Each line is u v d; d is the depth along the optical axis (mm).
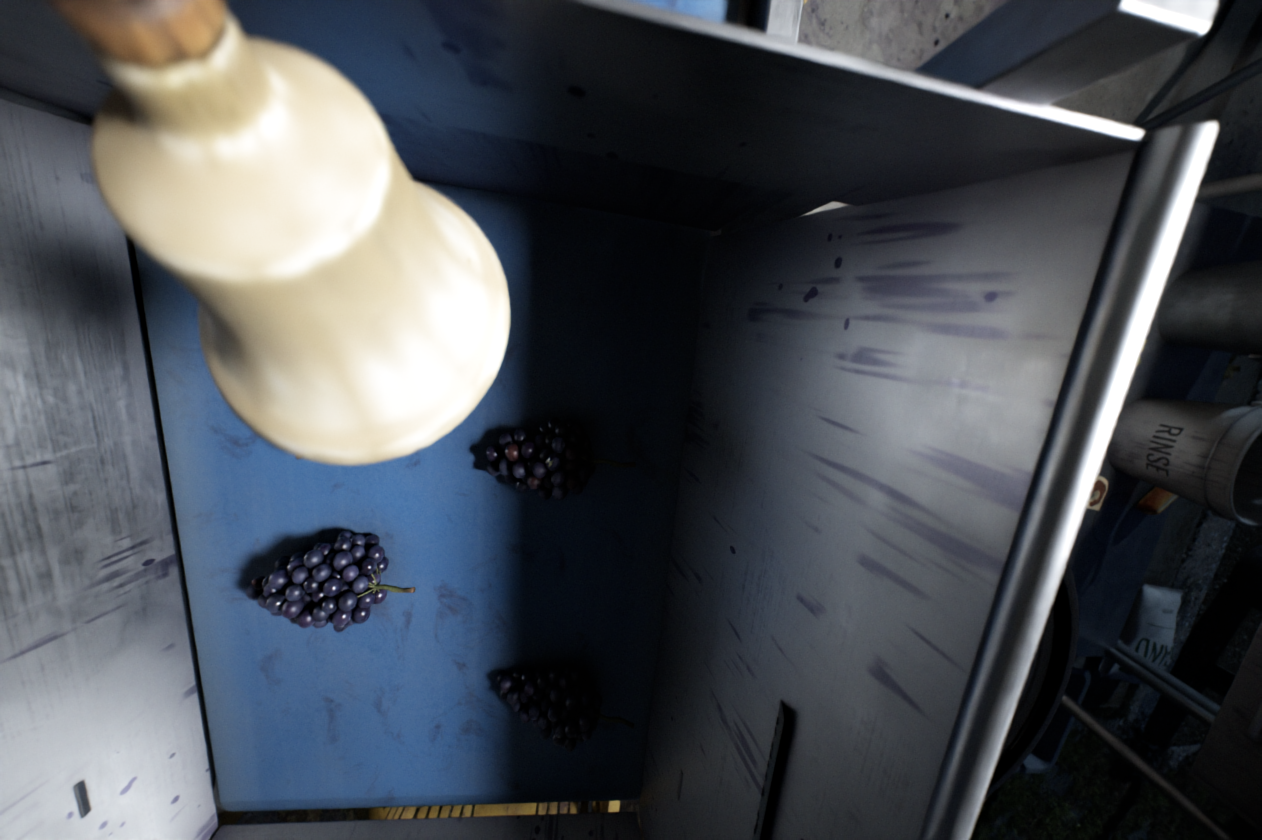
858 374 202
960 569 157
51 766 288
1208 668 1897
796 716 237
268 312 70
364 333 83
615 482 384
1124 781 2002
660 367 364
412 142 224
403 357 94
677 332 359
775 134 139
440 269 96
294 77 66
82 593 293
